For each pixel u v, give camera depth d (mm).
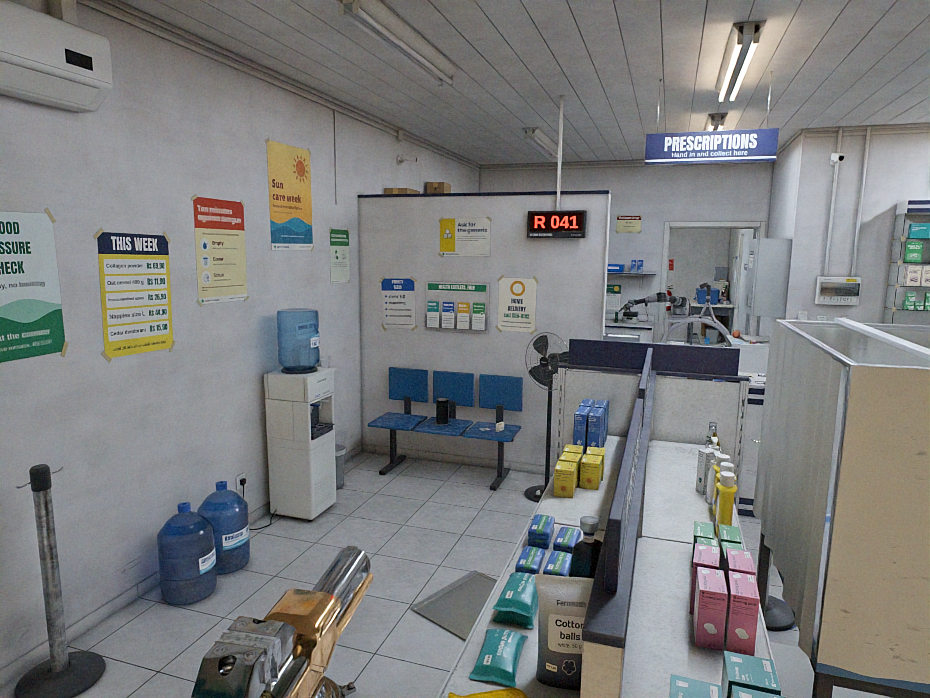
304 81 4141
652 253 7646
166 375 3237
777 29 3071
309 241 4439
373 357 5262
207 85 3391
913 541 1404
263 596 3162
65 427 2704
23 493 2542
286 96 4078
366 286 5183
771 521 2080
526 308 4773
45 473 2383
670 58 3554
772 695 923
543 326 4756
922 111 4798
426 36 3233
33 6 2460
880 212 5431
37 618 2634
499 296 4830
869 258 5509
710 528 1510
